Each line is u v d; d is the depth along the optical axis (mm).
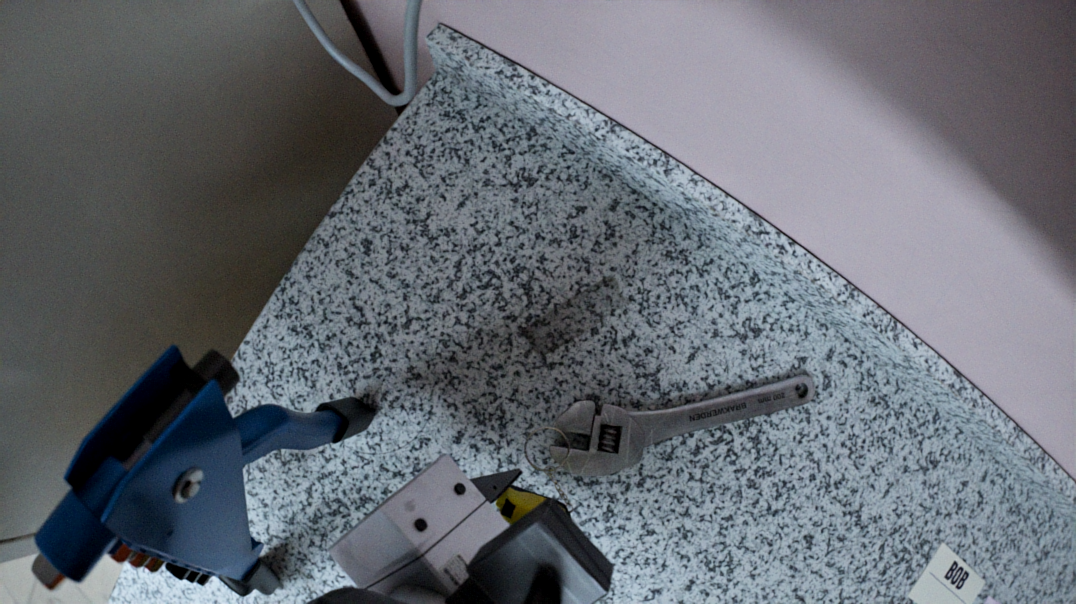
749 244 397
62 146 266
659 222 439
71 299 337
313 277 435
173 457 171
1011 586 388
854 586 395
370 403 421
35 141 244
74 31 229
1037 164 176
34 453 356
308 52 443
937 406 408
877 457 411
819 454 412
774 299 430
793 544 402
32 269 287
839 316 398
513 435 417
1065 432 316
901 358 383
